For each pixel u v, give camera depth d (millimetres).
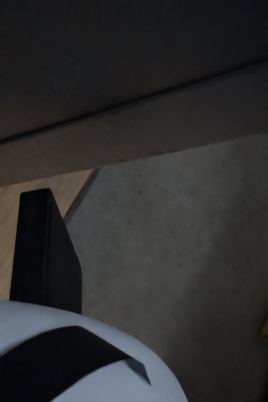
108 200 1634
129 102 113
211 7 89
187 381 1761
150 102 108
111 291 1618
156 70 104
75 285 100
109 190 1639
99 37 104
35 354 60
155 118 111
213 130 106
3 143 144
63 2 101
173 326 1744
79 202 401
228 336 1880
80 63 111
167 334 1728
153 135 115
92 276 1584
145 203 1714
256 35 89
